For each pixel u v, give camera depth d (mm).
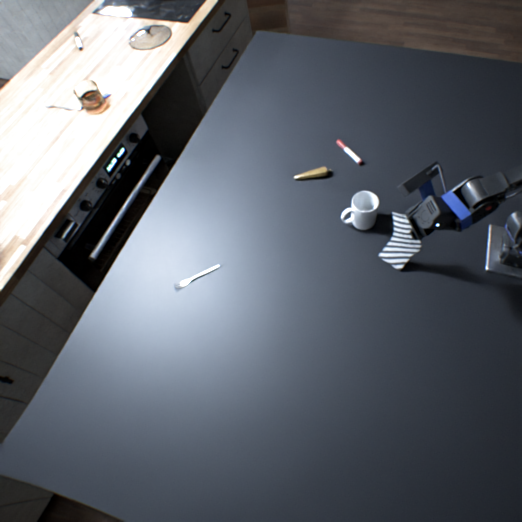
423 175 1005
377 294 1227
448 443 997
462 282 1227
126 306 1271
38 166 1399
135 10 1918
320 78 1804
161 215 1456
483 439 995
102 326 1240
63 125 1507
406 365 1108
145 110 2202
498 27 3137
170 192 1512
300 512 943
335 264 1293
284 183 1492
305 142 1598
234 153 1596
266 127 1662
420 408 1046
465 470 963
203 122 1708
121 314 1257
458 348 1122
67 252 1375
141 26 1840
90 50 1769
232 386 1114
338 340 1160
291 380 1111
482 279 1227
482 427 1009
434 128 1583
